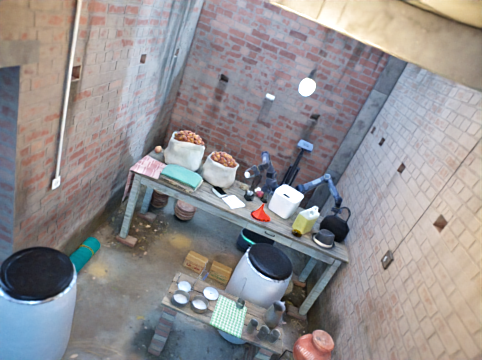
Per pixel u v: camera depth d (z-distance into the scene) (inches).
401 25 64.73
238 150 195.88
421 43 65.36
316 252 132.07
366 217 133.96
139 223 164.17
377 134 159.88
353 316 111.62
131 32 106.93
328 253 128.96
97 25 86.85
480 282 67.82
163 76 154.48
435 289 78.99
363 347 98.13
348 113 175.59
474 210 77.07
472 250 72.87
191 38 172.58
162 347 108.18
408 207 106.38
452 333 69.41
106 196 146.15
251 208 136.85
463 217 79.69
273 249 121.29
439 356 70.33
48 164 91.37
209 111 189.32
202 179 142.98
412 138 122.65
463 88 102.47
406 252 97.07
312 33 162.88
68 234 123.27
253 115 185.55
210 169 139.65
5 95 70.08
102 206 146.25
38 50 69.41
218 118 190.12
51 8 68.25
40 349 81.39
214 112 189.09
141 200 180.73
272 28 165.37
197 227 177.93
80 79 89.82
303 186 154.94
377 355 90.02
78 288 121.35
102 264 134.78
